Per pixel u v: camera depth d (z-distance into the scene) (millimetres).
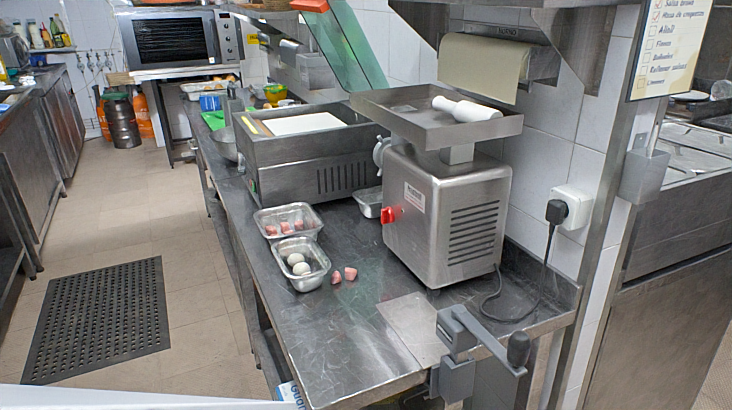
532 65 857
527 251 1062
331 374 815
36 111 3303
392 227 1097
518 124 923
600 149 843
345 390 782
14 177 2483
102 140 4978
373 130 1382
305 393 779
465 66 1019
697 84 2826
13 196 2475
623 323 1088
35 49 4392
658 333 1193
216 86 2899
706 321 1295
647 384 1299
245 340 2152
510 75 896
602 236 894
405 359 845
